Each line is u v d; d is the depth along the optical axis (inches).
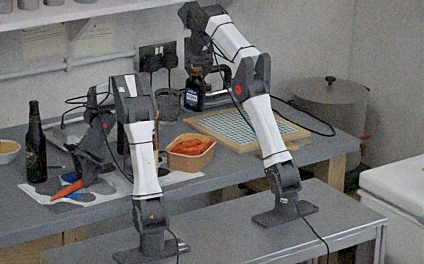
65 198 127.91
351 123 163.16
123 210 127.84
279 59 169.49
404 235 138.25
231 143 142.59
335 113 161.74
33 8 137.60
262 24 165.47
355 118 163.31
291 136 145.32
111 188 130.67
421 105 167.73
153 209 119.27
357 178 167.30
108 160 137.79
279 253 122.99
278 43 168.39
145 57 153.09
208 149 136.29
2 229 120.75
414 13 165.33
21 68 144.79
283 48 169.26
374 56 173.59
